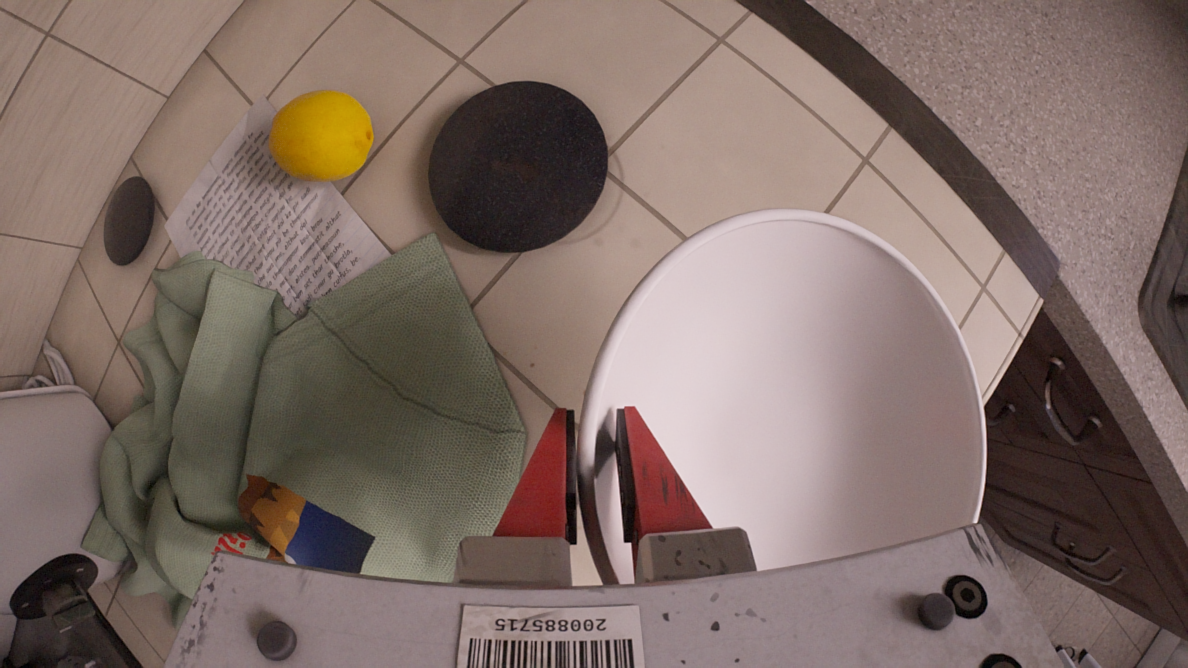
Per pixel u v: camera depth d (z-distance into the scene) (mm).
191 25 266
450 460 261
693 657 55
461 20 276
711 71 266
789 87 263
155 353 253
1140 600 479
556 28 272
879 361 176
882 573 63
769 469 178
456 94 273
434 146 260
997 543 1071
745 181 262
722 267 155
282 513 231
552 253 266
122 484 230
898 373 172
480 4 276
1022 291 249
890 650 52
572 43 271
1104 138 247
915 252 255
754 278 166
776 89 263
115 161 280
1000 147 253
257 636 52
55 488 201
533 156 253
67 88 205
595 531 112
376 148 275
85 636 283
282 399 257
